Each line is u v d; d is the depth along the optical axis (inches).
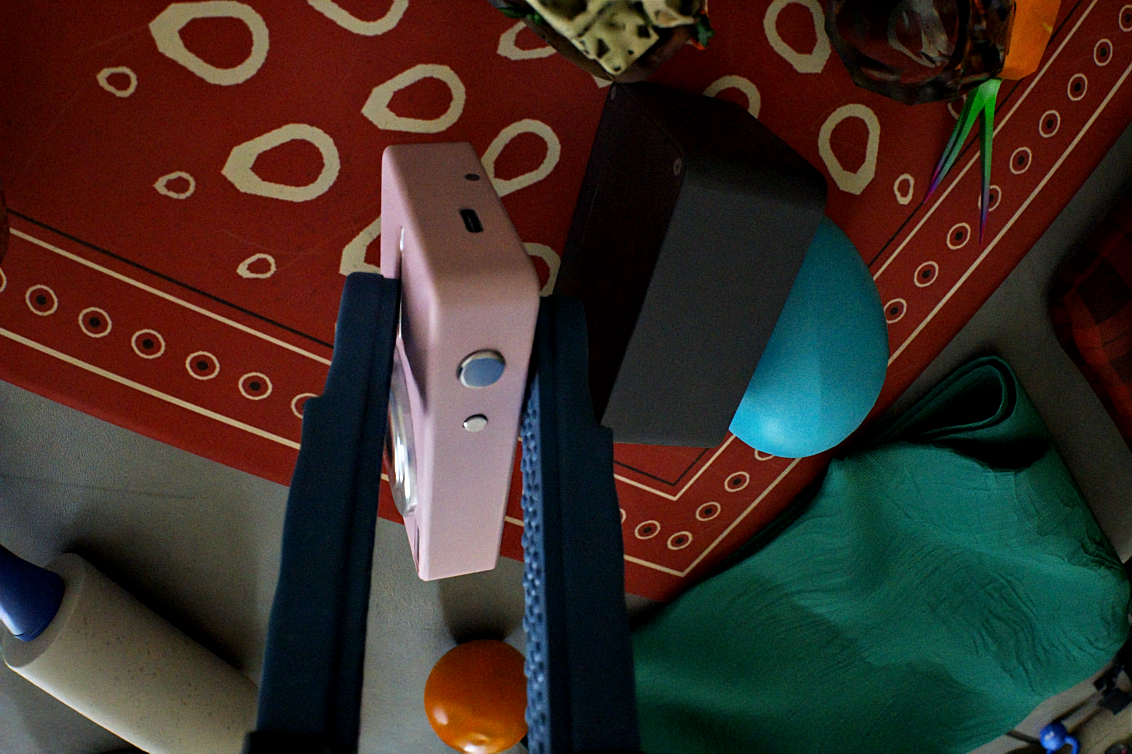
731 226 6.72
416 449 6.82
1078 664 14.95
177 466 10.20
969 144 9.51
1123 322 10.14
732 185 6.49
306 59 7.48
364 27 7.41
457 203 6.12
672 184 6.57
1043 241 10.77
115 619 10.14
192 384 9.48
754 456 12.22
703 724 15.32
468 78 7.95
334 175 8.30
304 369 9.70
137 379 9.27
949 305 11.15
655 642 13.60
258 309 9.07
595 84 8.25
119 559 11.02
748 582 13.61
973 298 11.16
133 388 9.33
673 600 13.98
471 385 5.96
